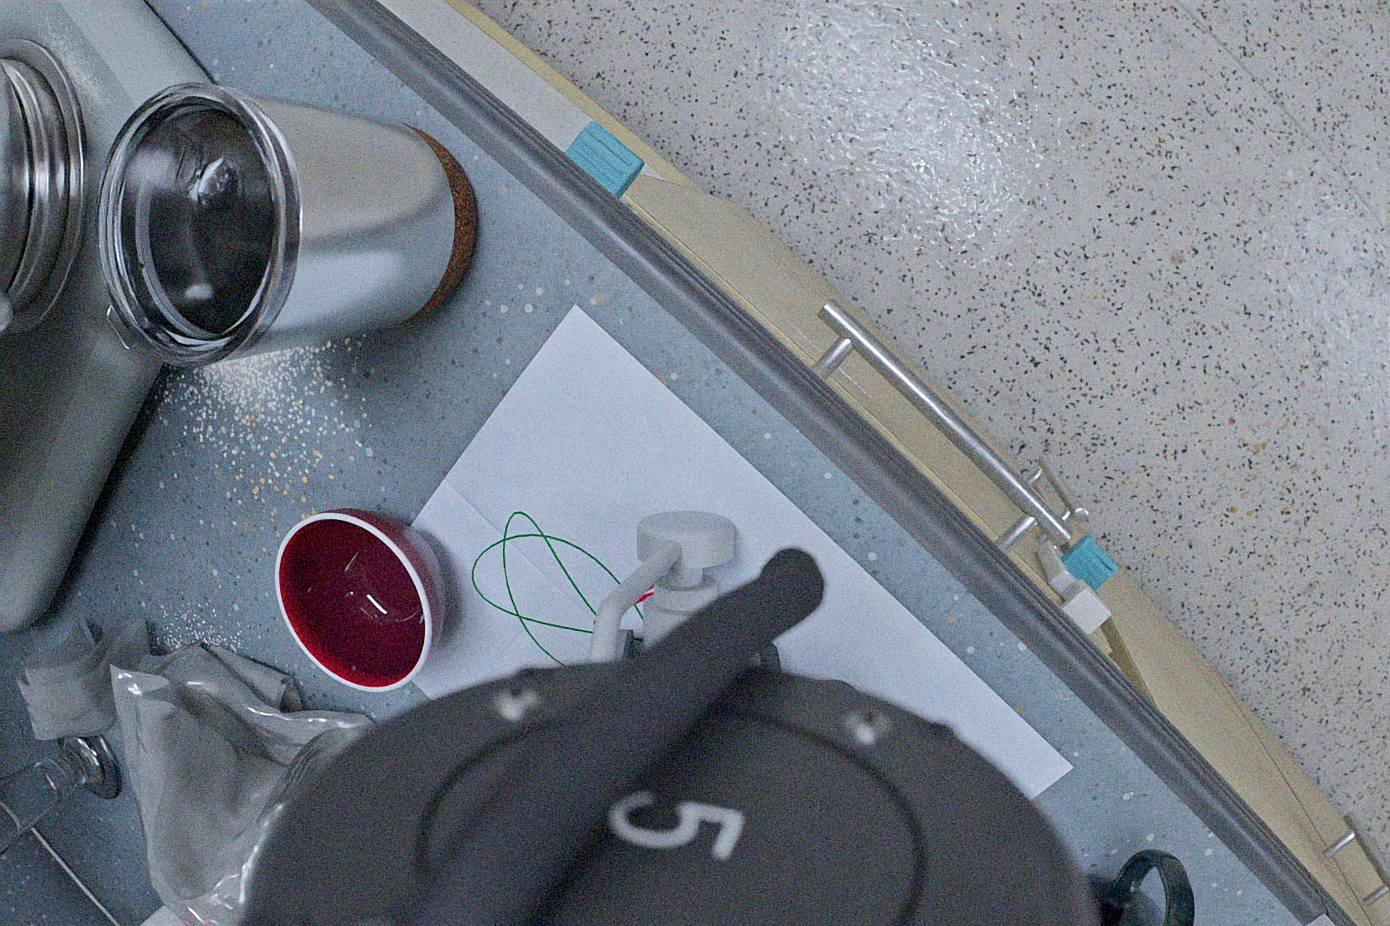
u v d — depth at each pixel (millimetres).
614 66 1123
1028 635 257
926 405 384
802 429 260
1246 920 259
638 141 1017
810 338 548
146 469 343
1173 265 993
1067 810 268
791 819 56
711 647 66
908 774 61
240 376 314
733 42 1073
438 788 58
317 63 272
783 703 73
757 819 56
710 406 267
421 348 289
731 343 260
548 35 1134
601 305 268
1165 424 1046
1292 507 1018
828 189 1093
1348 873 597
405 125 246
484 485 294
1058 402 1081
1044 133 998
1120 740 257
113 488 353
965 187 1045
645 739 54
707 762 63
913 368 914
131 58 255
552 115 1036
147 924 371
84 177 267
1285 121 900
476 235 273
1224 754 522
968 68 1003
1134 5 920
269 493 324
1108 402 1062
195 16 281
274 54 276
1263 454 1015
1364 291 921
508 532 296
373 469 307
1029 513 384
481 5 1147
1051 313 1055
